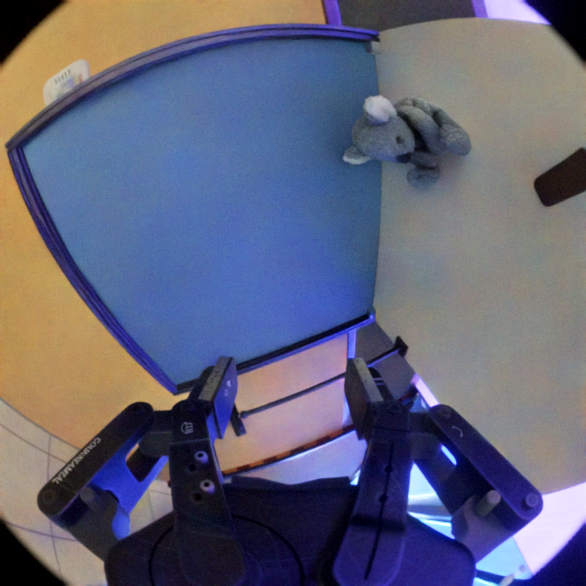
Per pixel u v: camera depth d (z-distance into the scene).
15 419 0.603
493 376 0.400
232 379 0.110
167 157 0.386
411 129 0.343
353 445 3.344
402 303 0.712
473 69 0.192
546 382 0.253
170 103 0.320
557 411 0.218
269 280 0.669
